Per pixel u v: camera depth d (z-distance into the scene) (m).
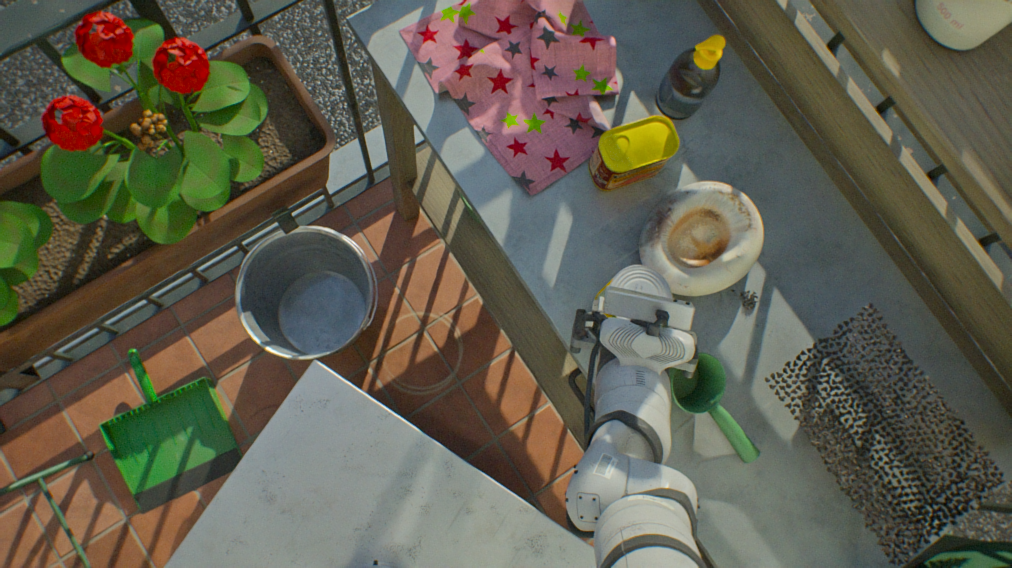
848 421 1.005
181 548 0.940
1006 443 1.015
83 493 1.715
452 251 1.617
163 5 1.913
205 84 0.803
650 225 1.003
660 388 0.736
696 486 0.972
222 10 1.922
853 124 1.011
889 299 1.043
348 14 1.946
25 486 1.709
